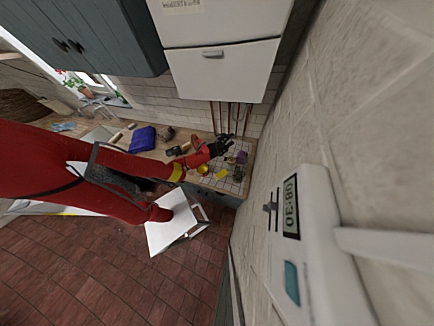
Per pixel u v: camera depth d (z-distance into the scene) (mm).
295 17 426
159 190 1788
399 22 107
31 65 1193
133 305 1131
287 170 219
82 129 1356
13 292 1351
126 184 1441
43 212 997
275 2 264
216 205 1545
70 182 216
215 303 1060
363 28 138
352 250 71
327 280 72
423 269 51
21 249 1574
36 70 1230
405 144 73
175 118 1076
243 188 711
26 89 1661
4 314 1261
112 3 352
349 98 119
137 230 1493
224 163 839
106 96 1359
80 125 1412
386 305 68
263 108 709
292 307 88
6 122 181
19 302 1299
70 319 1164
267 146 475
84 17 411
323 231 85
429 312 58
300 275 85
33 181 184
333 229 84
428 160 65
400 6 113
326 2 291
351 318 66
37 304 1263
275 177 278
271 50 317
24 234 1676
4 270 1476
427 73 77
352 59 135
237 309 277
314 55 251
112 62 502
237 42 339
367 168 86
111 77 931
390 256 58
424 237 52
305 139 178
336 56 167
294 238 99
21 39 600
